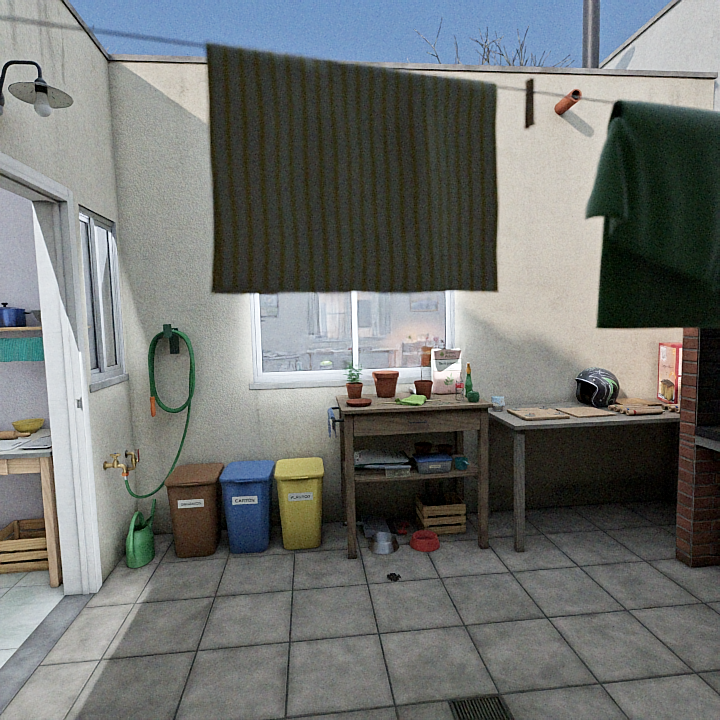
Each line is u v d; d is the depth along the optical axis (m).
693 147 0.794
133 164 2.959
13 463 2.487
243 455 3.185
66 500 2.436
